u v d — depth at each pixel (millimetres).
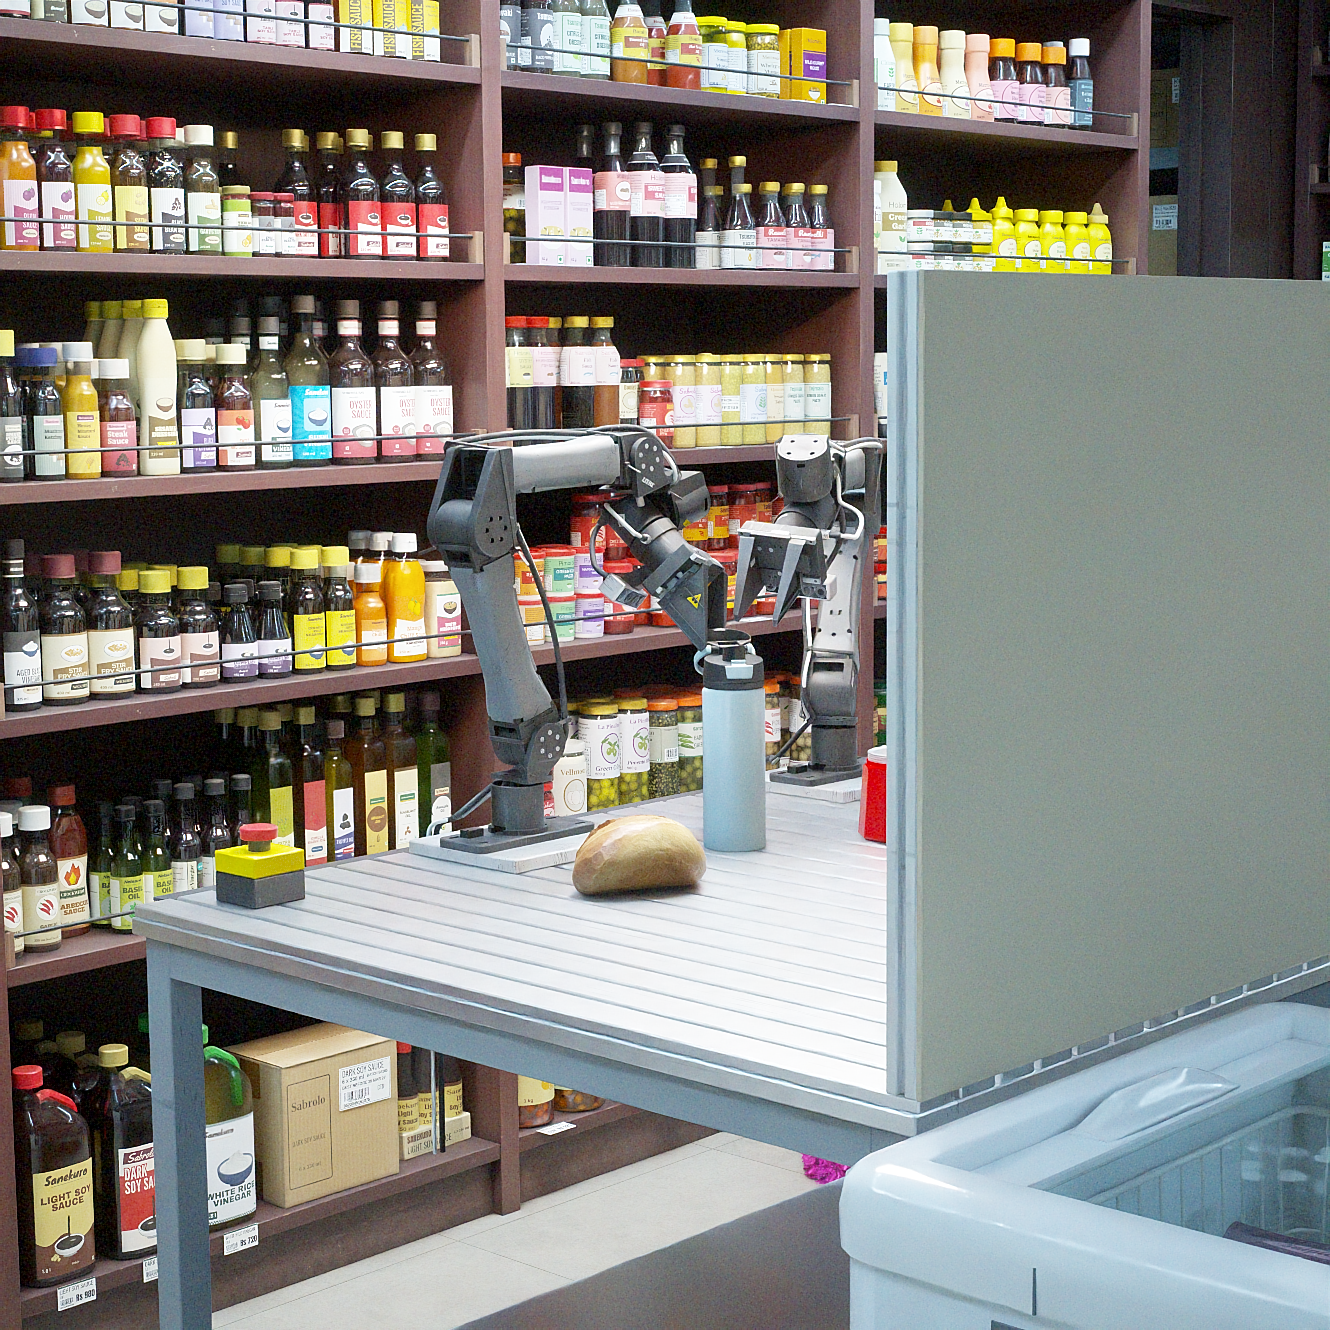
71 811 3820
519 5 3934
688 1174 4202
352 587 3871
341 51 3656
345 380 3699
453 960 2383
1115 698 2072
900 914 1921
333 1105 3747
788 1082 2017
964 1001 1949
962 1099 1969
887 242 4638
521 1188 4064
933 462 1866
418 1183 3866
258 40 3529
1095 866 2069
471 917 2564
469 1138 4021
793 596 2986
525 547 2815
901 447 1877
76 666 3381
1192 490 2134
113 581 3528
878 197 4589
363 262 3644
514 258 4110
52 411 3318
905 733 1903
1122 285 2032
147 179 3435
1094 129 5211
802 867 2798
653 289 4507
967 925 1944
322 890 2700
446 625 3871
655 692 4406
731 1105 2071
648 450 2939
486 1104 4006
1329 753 2345
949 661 1900
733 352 4720
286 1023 4166
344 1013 2416
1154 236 6685
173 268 3398
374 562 3840
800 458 2997
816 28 4512
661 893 2670
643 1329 2939
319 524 4137
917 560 1872
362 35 3660
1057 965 2040
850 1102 1968
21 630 3312
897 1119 1936
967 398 1891
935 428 1865
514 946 2437
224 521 3993
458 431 3897
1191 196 6286
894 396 1871
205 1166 2667
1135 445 2064
